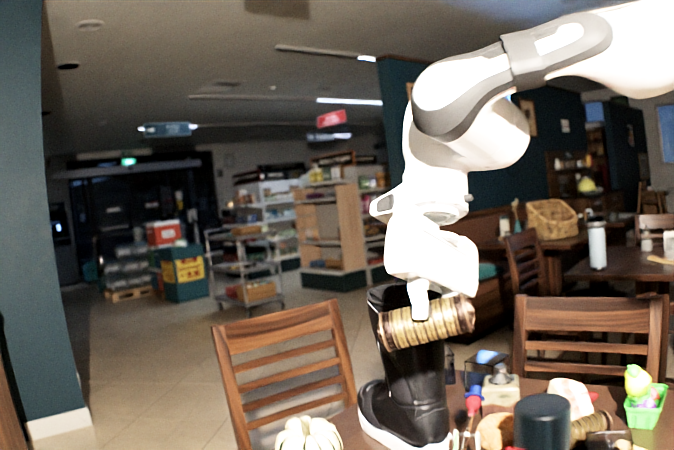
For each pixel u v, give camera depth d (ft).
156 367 12.461
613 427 2.606
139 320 18.328
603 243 6.848
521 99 16.105
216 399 10.055
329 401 5.004
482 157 1.987
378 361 11.497
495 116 1.825
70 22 10.300
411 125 2.203
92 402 10.066
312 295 20.035
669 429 2.380
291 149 44.752
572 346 3.998
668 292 6.948
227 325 4.564
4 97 7.860
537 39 1.592
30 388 8.105
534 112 16.703
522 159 16.085
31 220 8.291
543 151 17.148
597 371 3.827
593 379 8.522
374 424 3.035
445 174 2.067
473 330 11.645
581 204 16.344
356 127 40.200
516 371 4.232
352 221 20.085
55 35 10.835
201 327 16.483
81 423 8.690
